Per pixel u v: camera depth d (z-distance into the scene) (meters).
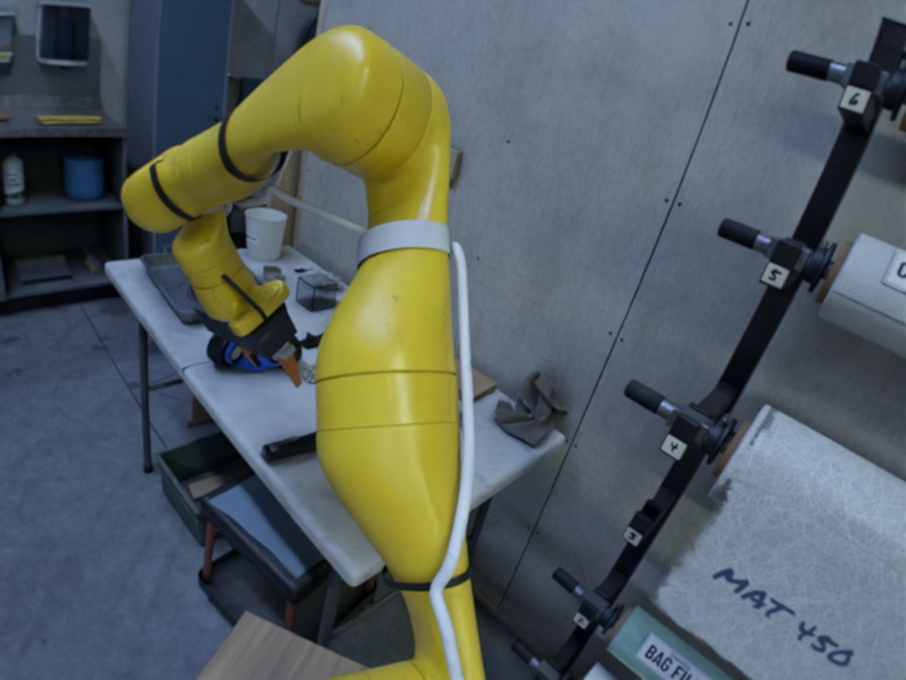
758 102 0.803
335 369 0.294
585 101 1.010
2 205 2.058
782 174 0.803
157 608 1.273
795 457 0.526
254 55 2.953
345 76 0.300
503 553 1.429
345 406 0.287
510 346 1.265
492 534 1.443
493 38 1.121
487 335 1.309
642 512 0.845
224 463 1.773
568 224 1.092
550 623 1.359
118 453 1.700
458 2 1.163
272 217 1.668
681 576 0.618
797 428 0.553
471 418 0.312
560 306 1.146
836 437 0.820
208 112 2.519
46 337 2.145
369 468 0.279
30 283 2.280
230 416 0.949
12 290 2.191
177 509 1.536
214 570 1.333
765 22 0.766
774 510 0.527
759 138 0.815
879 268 0.513
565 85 1.031
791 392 0.859
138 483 1.615
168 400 2.008
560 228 1.107
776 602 0.539
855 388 0.788
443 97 0.363
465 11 1.155
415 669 0.297
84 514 1.452
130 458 1.697
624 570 1.024
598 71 0.978
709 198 0.892
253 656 0.565
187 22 2.231
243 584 1.322
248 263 1.577
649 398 0.665
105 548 1.377
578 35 0.988
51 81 2.252
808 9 0.718
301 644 0.594
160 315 1.195
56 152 2.417
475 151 1.220
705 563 0.593
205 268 0.584
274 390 1.051
